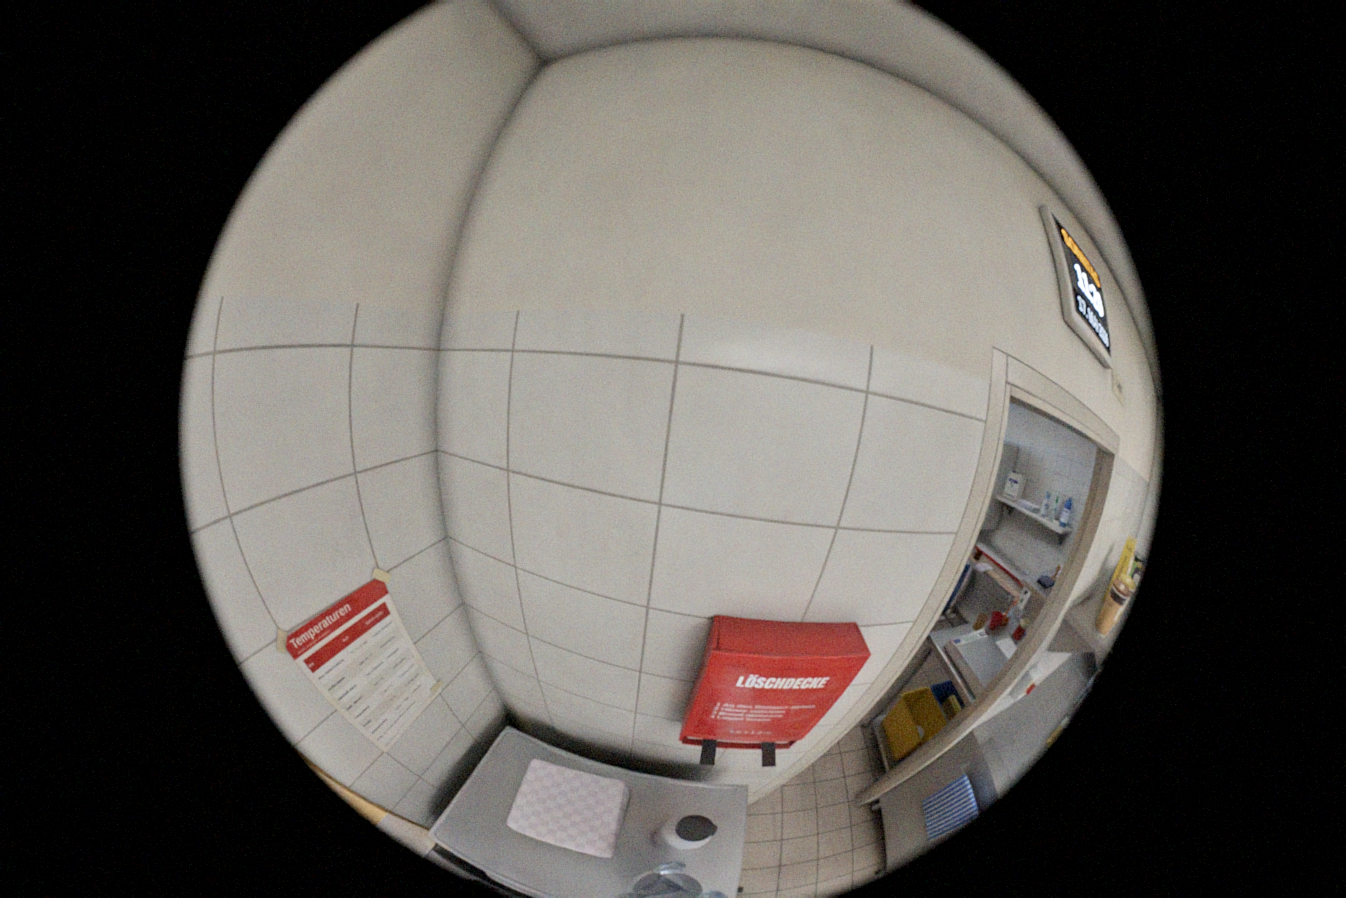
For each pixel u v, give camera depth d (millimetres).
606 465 327
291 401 129
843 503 290
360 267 180
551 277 307
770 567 314
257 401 81
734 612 330
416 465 332
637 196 277
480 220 311
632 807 253
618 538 338
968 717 335
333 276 147
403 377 292
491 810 149
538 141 279
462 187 278
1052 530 974
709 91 231
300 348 130
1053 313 175
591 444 326
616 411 316
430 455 359
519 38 140
